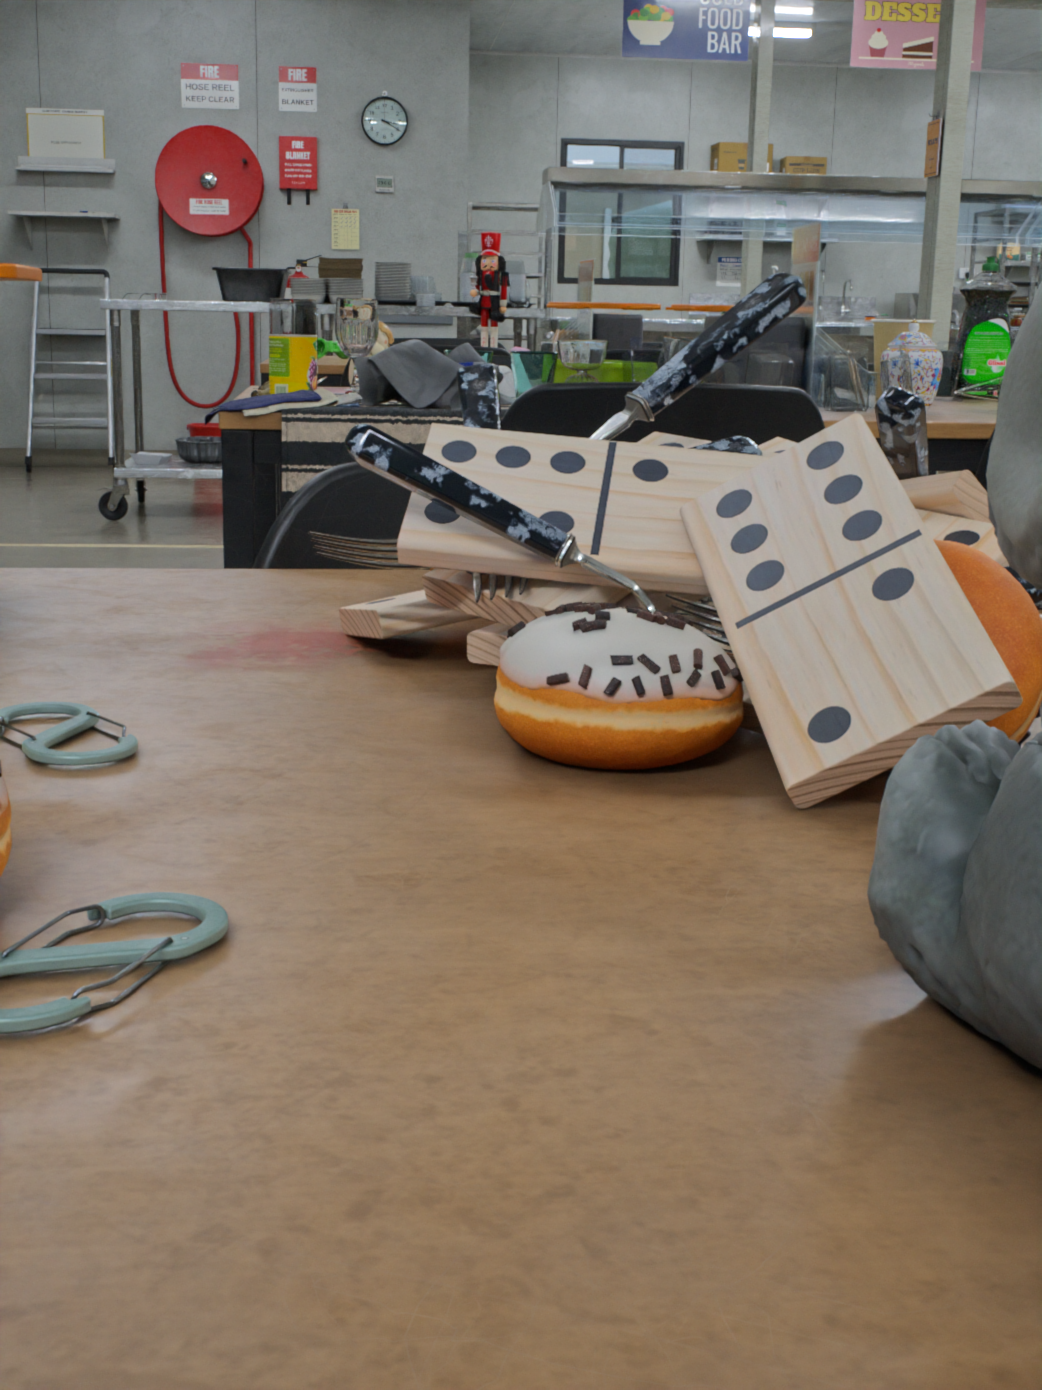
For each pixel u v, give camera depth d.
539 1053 0.328
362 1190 0.275
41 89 8.364
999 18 9.805
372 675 0.663
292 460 2.313
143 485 7.220
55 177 8.469
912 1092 0.314
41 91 8.366
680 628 0.537
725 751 0.558
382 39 8.466
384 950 0.379
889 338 2.839
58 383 8.708
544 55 11.426
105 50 8.352
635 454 0.635
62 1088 0.309
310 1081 0.314
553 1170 0.283
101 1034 0.332
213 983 0.358
